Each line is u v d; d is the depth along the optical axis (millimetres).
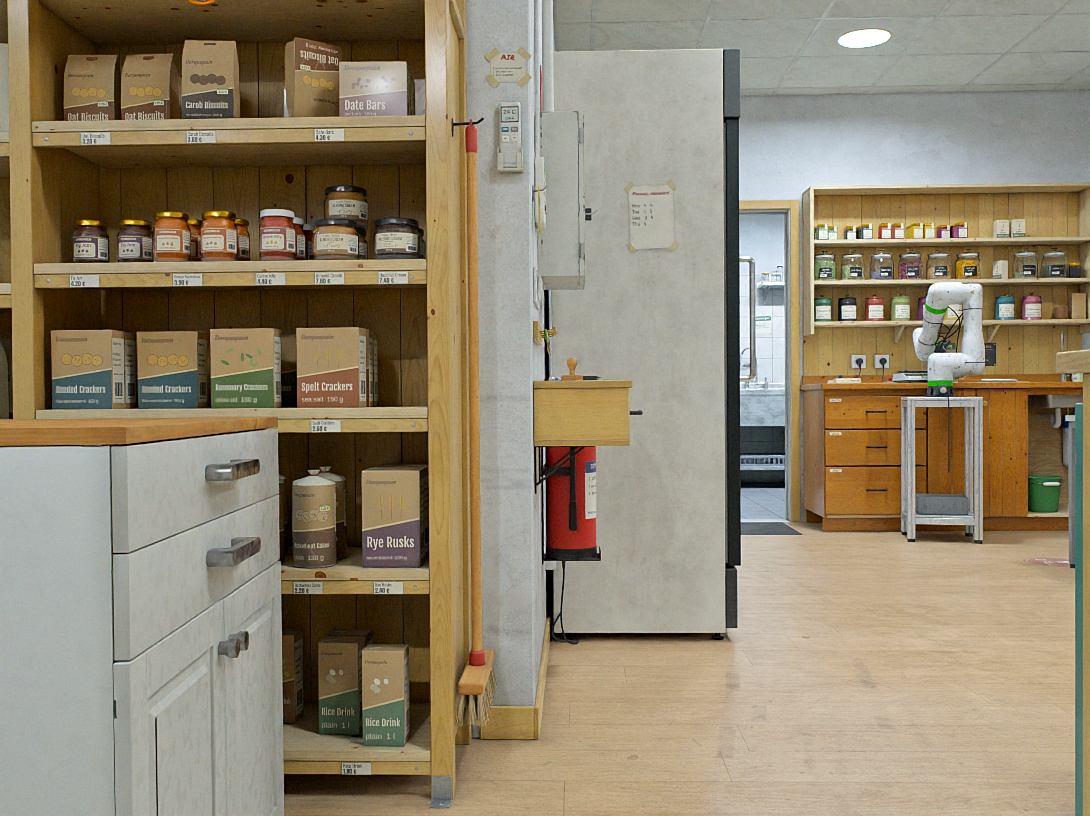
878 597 4170
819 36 5634
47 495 1187
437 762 2083
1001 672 3022
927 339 6050
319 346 2113
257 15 2240
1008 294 6678
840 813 2005
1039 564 4958
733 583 3421
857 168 6711
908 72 6269
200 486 1466
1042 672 3019
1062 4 5198
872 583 4486
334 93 2170
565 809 2034
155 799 1271
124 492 1191
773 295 9863
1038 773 2210
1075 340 6666
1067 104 6662
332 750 2095
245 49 2412
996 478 6140
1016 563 4997
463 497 2410
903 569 4845
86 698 1192
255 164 2394
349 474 2418
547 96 2929
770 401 9190
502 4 2437
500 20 2438
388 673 2112
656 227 3410
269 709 1852
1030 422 6686
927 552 5371
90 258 2199
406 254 2101
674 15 5311
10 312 2439
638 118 3410
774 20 5386
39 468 1187
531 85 2532
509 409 2450
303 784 2176
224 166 2413
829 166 6717
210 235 2103
